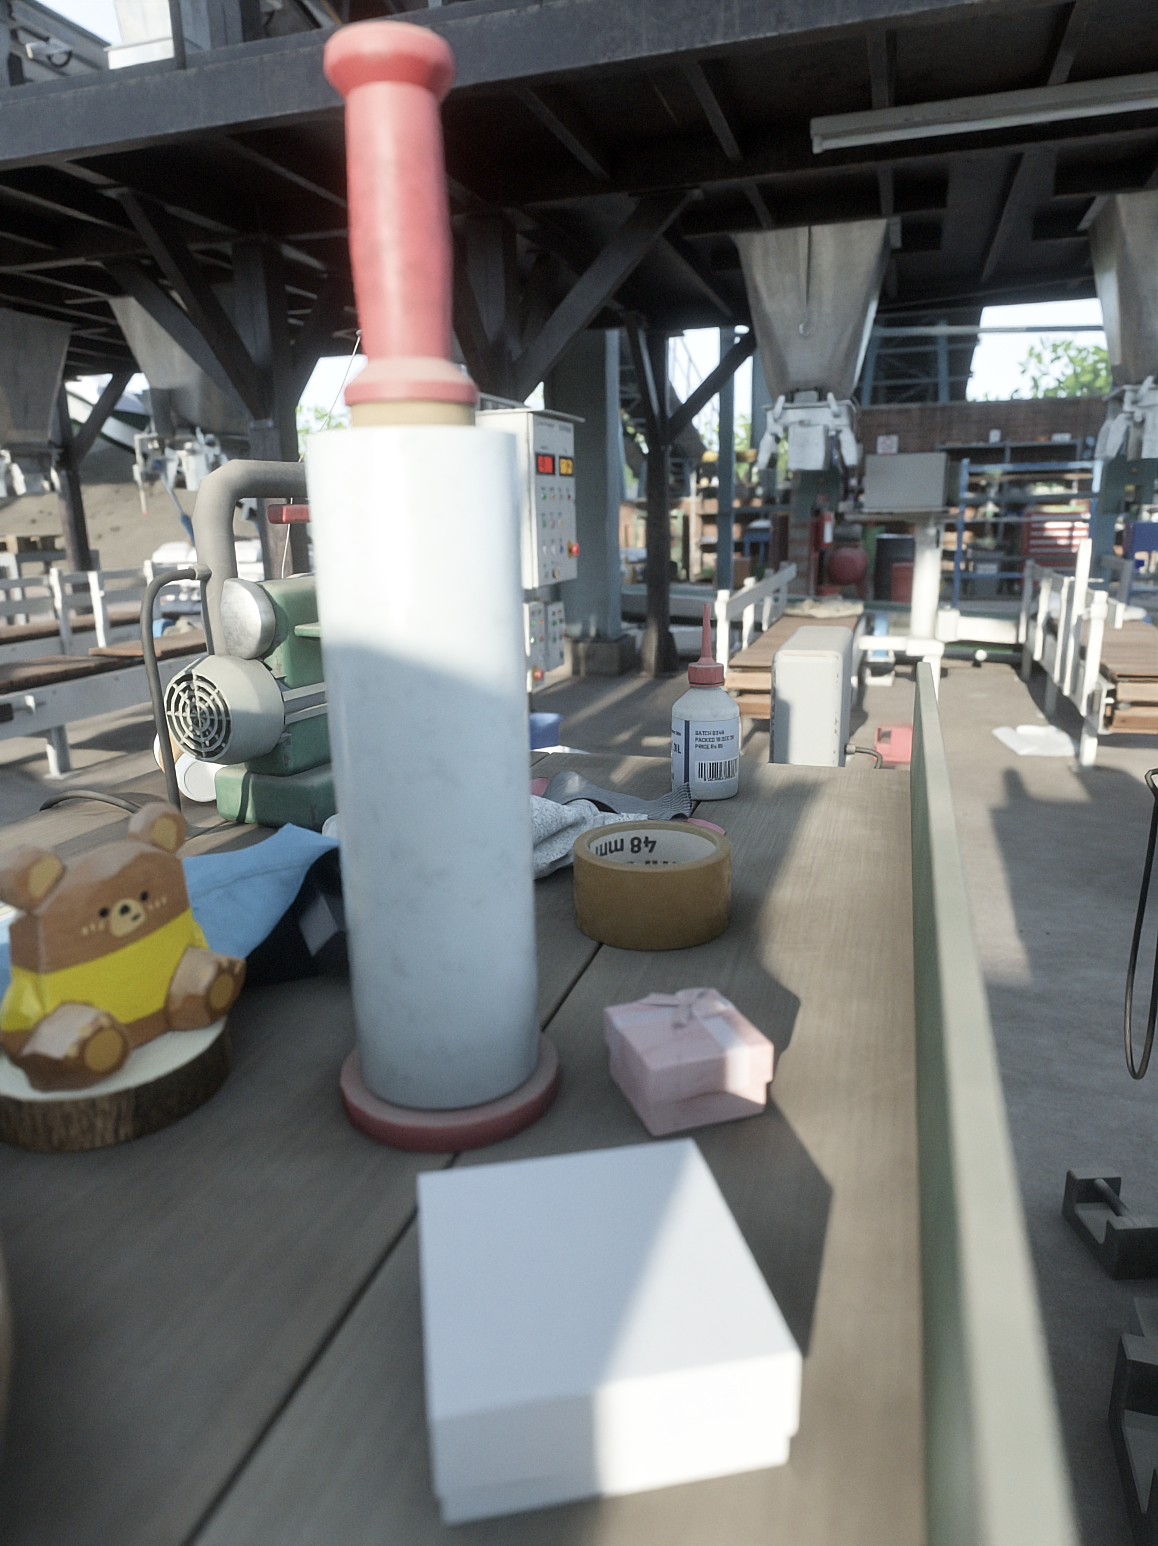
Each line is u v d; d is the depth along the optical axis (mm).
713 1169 372
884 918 594
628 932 557
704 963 541
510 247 3795
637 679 6715
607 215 4337
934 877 381
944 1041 268
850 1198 355
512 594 360
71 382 7871
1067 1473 1172
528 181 3646
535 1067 415
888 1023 474
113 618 6845
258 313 4091
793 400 4510
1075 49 2610
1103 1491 1150
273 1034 477
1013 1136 1796
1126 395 4176
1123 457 4835
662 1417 245
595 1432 243
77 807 864
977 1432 154
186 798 884
